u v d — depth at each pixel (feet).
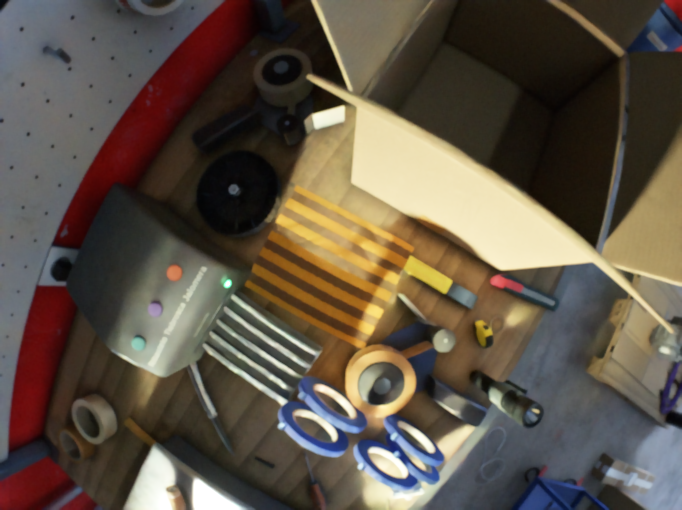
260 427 1.649
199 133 1.639
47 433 1.609
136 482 1.300
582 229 1.025
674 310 3.959
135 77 1.177
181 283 1.222
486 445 4.307
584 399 4.341
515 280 1.677
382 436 1.644
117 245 1.190
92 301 1.169
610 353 3.971
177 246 1.187
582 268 4.532
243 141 1.780
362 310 1.699
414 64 1.380
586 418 4.306
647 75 0.846
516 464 4.262
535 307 1.699
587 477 4.181
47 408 1.632
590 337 4.434
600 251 4.554
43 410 1.581
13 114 0.657
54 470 1.866
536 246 1.103
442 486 4.251
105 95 1.076
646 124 0.827
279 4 1.620
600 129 1.110
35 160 0.884
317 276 1.713
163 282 1.187
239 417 1.653
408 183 1.308
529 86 1.738
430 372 1.666
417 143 0.951
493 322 1.694
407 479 1.331
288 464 1.629
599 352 4.409
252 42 1.843
